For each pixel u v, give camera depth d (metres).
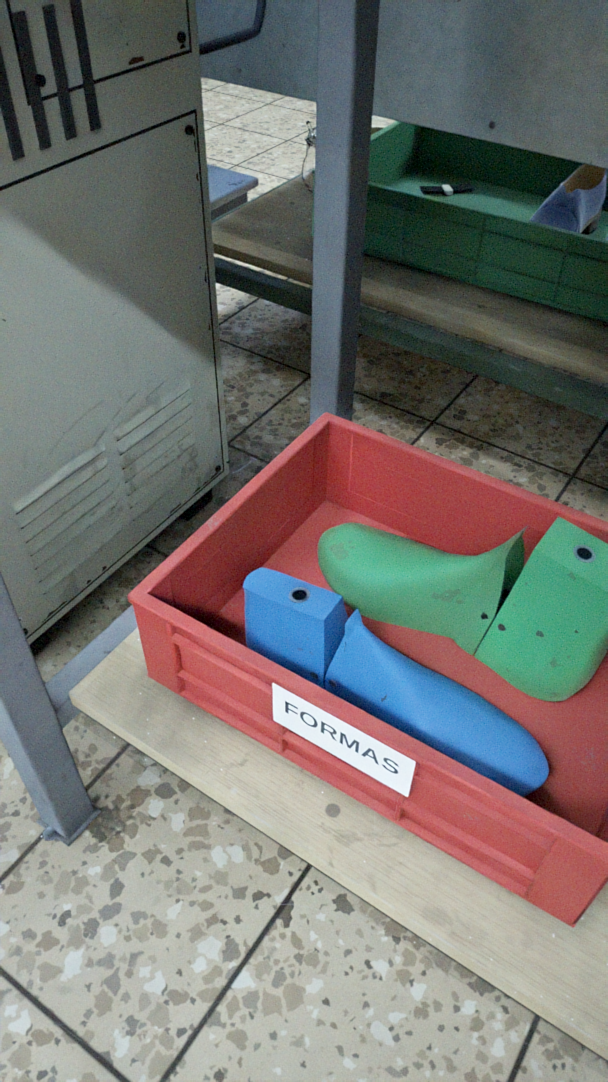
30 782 0.750
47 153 0.676
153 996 0.717
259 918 0.767
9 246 0.682
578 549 0.608
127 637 0.743
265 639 0.661
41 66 0.636
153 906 0.773
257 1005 0.713
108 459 0.914
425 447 1.293
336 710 0.550
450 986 0.727
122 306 0.830
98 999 0.714
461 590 0.692
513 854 0.552
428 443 1.301
